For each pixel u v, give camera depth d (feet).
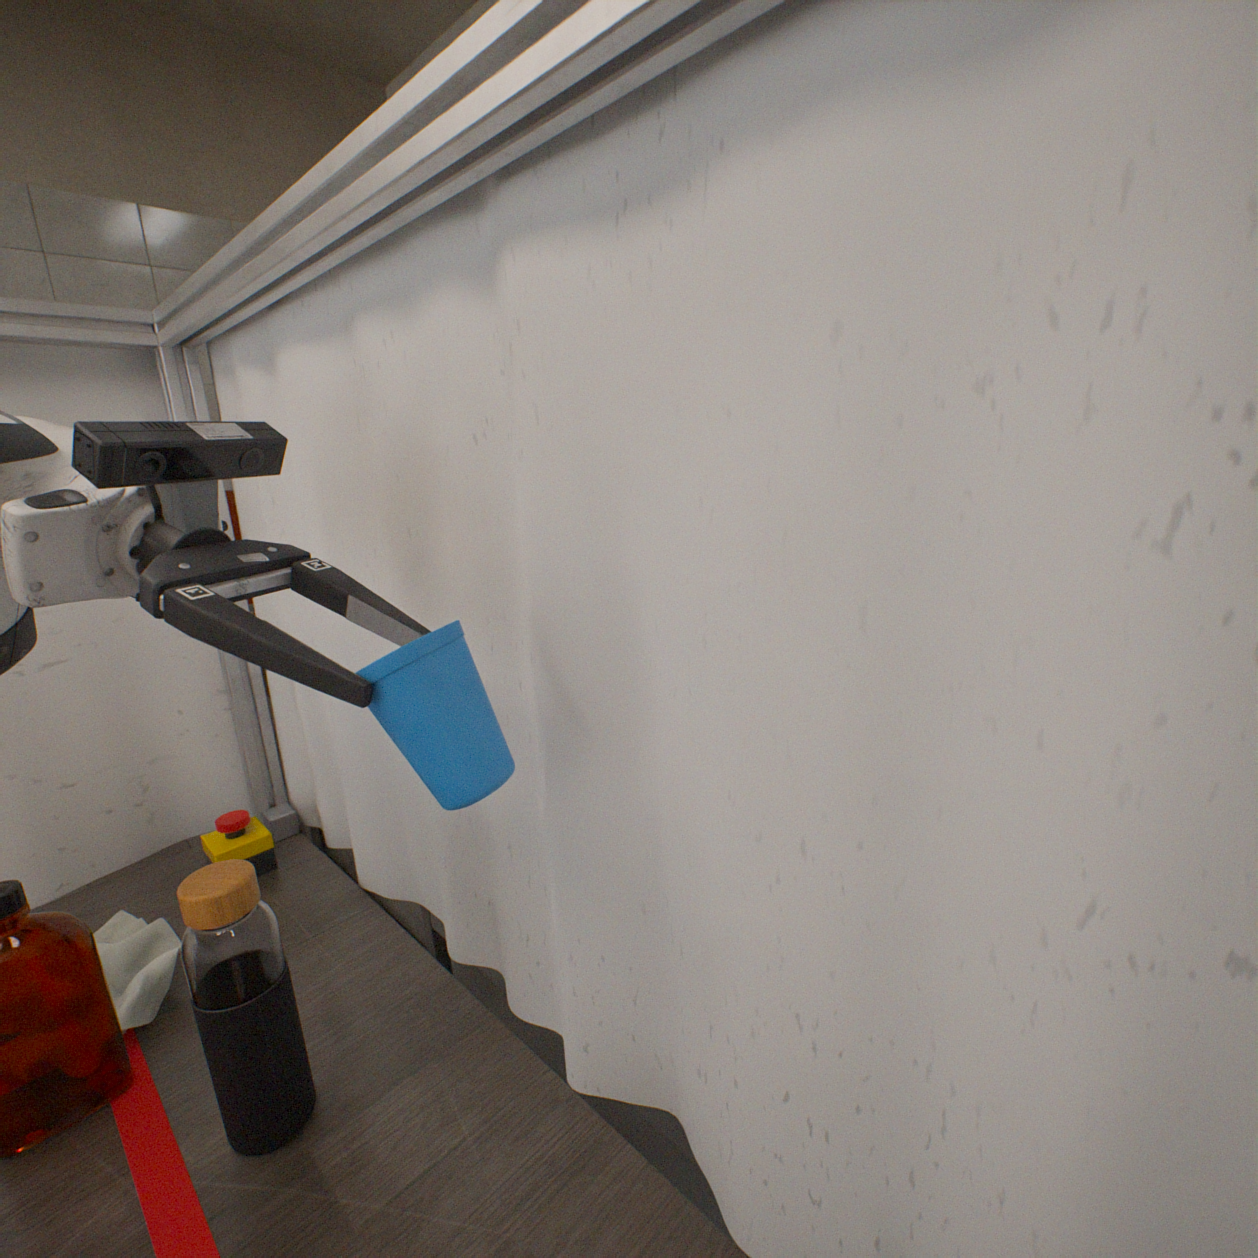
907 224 0.844
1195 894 0.763
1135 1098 0.850
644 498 1.302
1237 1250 0.846
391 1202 1.589
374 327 1.834
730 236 1.005
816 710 1.065
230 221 8.693
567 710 1.543
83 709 2.859
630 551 1.367
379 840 2.648
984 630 0.897
